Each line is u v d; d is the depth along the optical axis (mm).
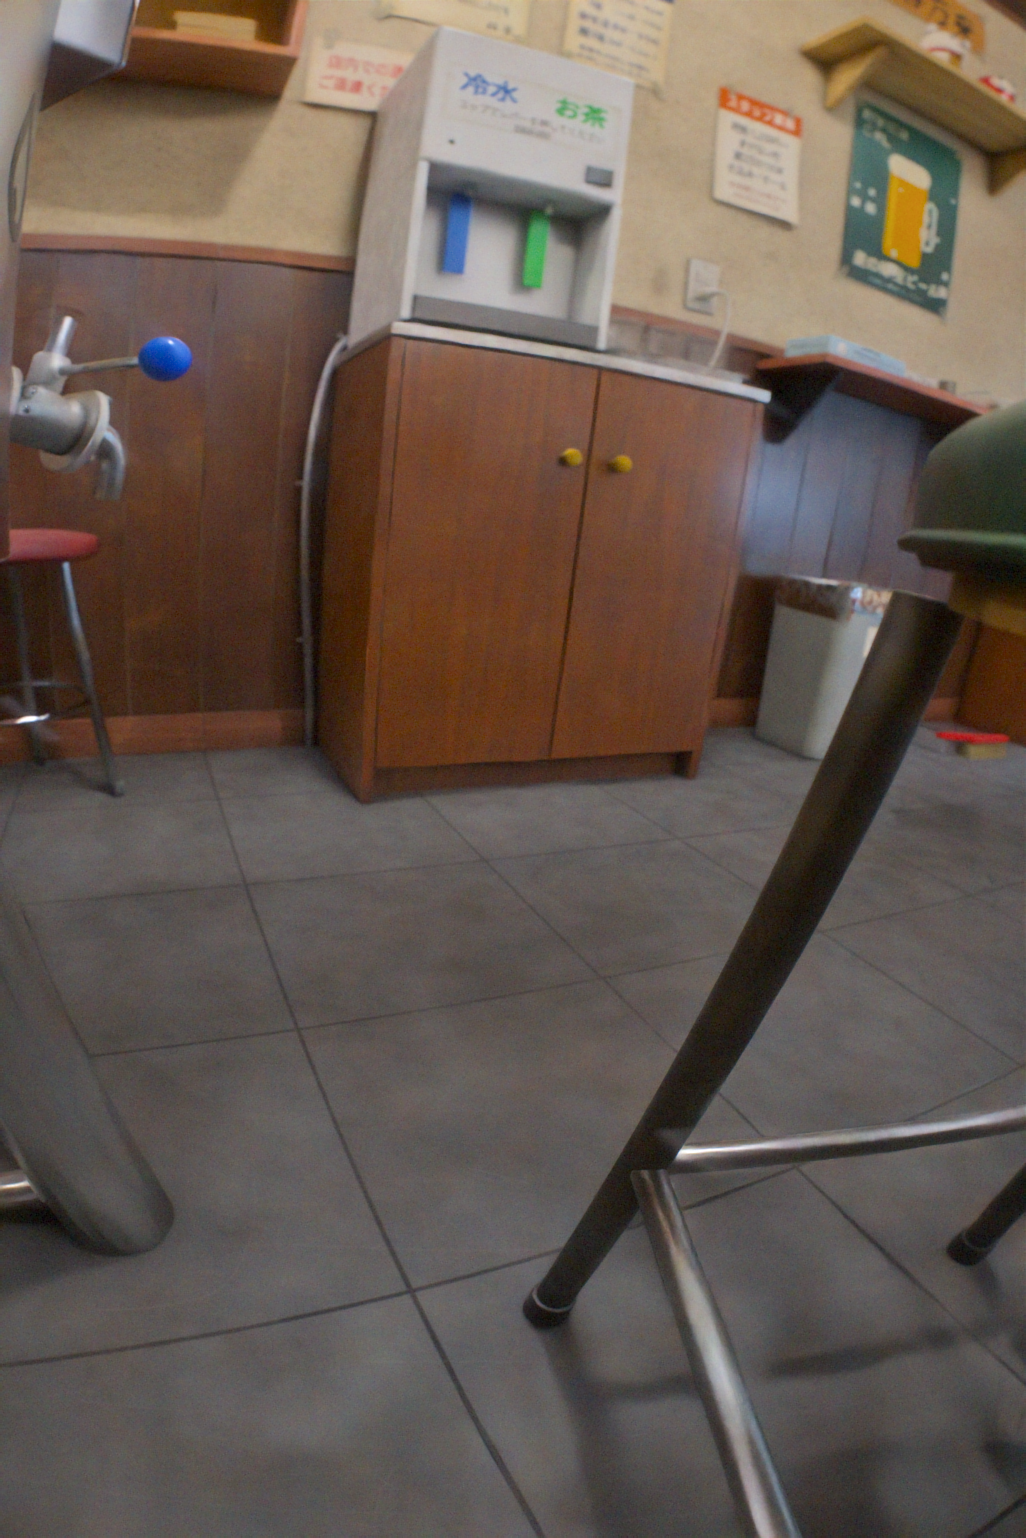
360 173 1028
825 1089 646
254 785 1240
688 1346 238
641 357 1091
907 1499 290
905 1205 513
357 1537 270
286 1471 302
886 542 1800
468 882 985
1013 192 1482
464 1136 571
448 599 1112
